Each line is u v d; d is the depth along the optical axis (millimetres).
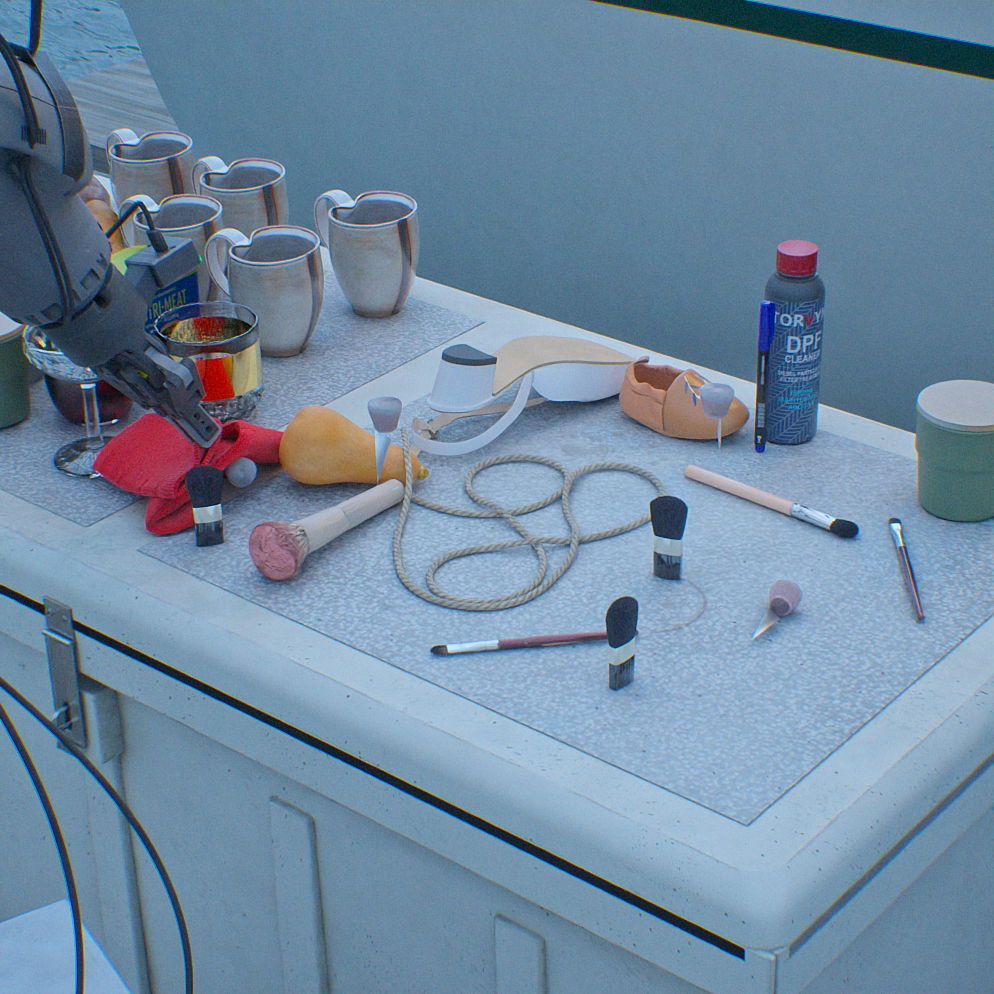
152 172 2268
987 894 1727
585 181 3742
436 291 2223
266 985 1836
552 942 1563
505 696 1581
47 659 1856
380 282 2128
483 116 3808
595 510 1818
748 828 1444
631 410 1941
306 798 1691
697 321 3840
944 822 1547
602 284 3954
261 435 1836
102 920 1952
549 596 1700
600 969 1540
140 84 5215
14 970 1572
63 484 1875
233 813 1765
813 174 3334
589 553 1756
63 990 1552
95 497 1854
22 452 1928
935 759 1518
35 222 1614
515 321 2155
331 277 2256
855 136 3215
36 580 1777
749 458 1893
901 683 1587
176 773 1797
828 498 1828
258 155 4448
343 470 1835
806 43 3155
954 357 3430
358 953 1729
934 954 1675
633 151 3592
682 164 3530
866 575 1719
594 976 1548
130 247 2114
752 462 1886
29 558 1782
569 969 1563
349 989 1757
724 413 1620
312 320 2073
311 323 2074
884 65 3081
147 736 1803
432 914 1644
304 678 1615
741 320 3744
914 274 3344
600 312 4037
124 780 1854
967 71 2986
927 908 1635
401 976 1703
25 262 1629
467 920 1619
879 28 3042
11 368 1941
